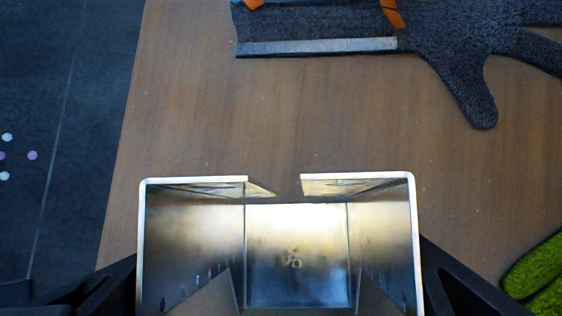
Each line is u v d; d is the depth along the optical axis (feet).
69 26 4.251
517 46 0.952
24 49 4.242
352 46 0.979
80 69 4.168
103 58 4.171
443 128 0.959
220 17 1.038
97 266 0.960
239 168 0.974
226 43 1.026
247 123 0.990
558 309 0.836
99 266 0.959
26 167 4.039
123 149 1.000
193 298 0.934
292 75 1.002
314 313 0.912
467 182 0.936
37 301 0.323
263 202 0.958
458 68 0.979
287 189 0.959
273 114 0.990
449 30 0.963
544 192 0.922
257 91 1.002
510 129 0.949
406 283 0.378
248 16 1.034
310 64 1.004
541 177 0.928
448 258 0.378
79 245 3.885
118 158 0.998
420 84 0.979
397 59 0.992
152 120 1.007
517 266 0.875
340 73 0.996
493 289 0.344
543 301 0.847
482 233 0.917
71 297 0.337
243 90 1.004
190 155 0.987
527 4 0.993
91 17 4.251
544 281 0.854
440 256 0.381
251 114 0.993
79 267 3.852
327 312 0.911
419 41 0.984
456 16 0.965
